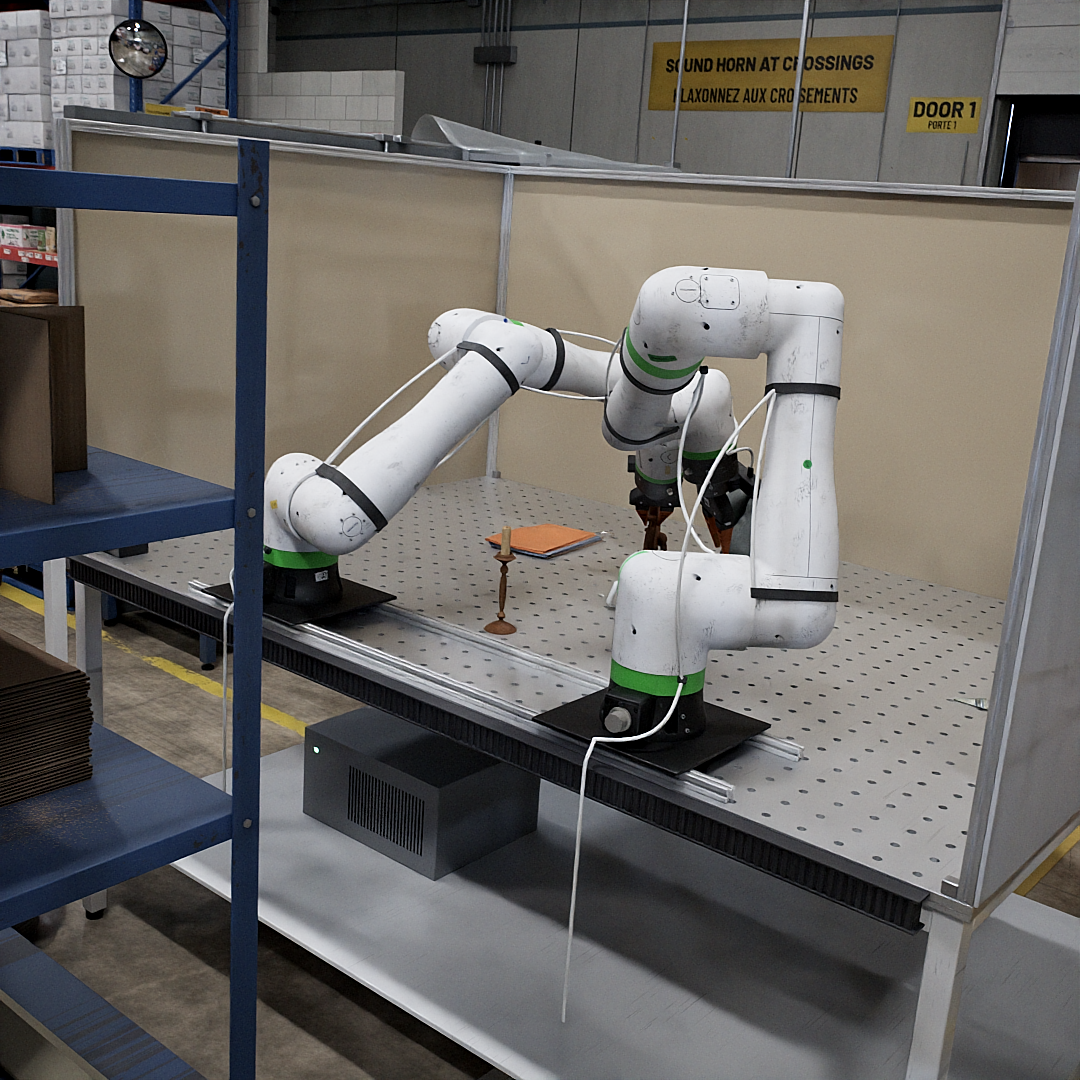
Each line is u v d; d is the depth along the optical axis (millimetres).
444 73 15771
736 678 2121
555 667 2069
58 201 1050
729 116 13344
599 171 3165
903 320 2743
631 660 1772
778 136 13021
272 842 2720
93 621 2633
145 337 2639
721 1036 2179
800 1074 2095
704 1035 2178
